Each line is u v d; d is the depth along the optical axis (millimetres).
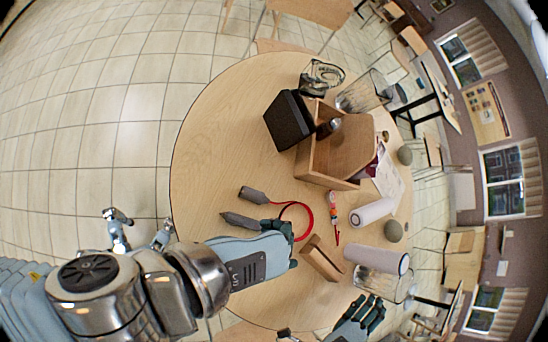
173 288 78
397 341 1195
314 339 608
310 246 324
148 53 926
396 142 541
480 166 1943
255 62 369
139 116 876
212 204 292
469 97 1961
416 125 2224
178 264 97
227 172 310
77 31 620
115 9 790
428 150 1323
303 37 1519
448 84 2394
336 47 1708
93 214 689
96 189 719
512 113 1036
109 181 762
